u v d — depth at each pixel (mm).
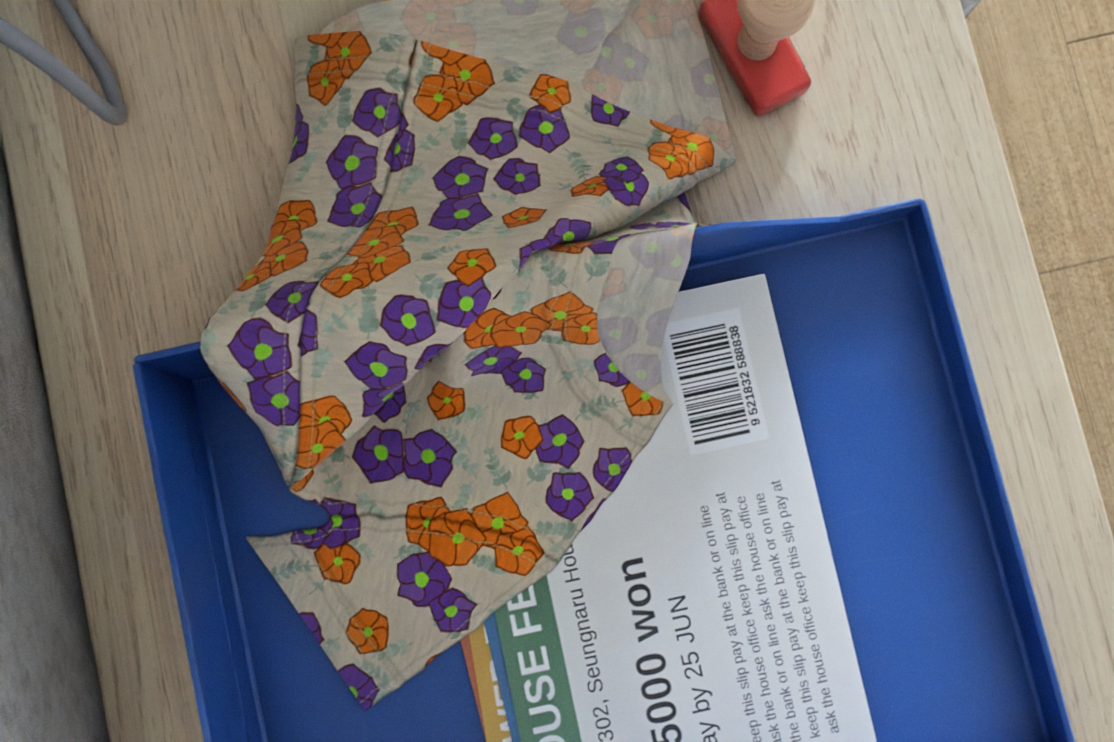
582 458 443
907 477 452
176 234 463
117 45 472
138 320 458
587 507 441
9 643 388
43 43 472
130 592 445
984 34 1213
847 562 447
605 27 455
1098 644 448
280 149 468
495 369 438
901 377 456
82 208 463
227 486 447
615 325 428
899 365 457
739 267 461
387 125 445
